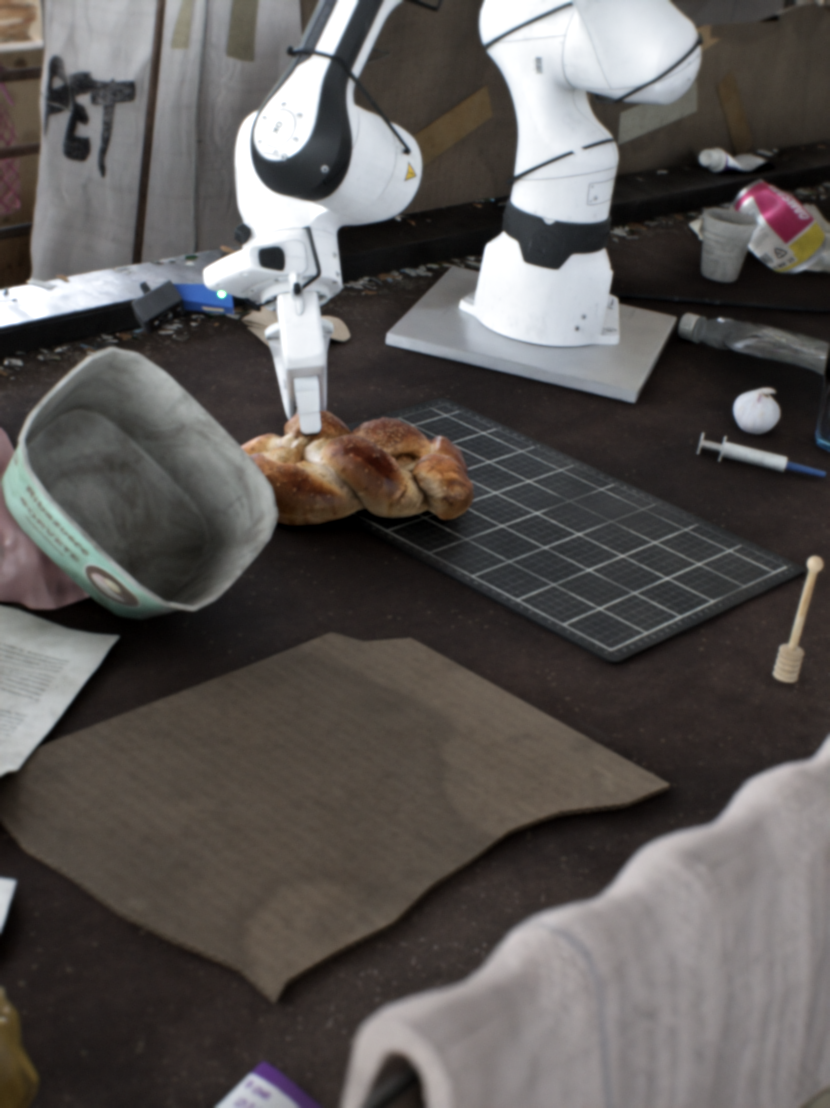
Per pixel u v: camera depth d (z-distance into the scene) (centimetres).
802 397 218.8
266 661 148.6
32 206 755.9
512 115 258.9
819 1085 87.9
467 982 66.4
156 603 144.0
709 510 186.8
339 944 118.8
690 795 140.6
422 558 168.3
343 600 160.0
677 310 240.4
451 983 117.7
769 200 262.8
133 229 349.4
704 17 427.9
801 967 78.7
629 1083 70.7
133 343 204.9
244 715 141.2
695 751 146.2
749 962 76.5
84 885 120.8
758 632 165.2
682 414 208.6
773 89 310.0
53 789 129.4
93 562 144.6
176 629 151.9
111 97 339.8
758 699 154.8
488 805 134.9
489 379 209.8
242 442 185.7
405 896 124.1
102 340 204.5
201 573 153.2
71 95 347.9
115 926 118.0
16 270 763.1
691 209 282.7
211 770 134.1
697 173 289.8
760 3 442.0
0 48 716.2
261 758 136.4
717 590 170.7
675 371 220.4
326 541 169.3
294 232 177.0
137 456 155.6
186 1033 110.2
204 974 115.2
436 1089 62.5
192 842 126.3
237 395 196.0
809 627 167.4
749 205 262.3
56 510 141.0
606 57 202.0
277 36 341.0
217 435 148.9
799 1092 86.2
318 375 172.7
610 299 222.2
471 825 132.4
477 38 248.1
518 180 214.4
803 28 311.6
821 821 77.9
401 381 205.6
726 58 297.4
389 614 159.0
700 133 297.9
